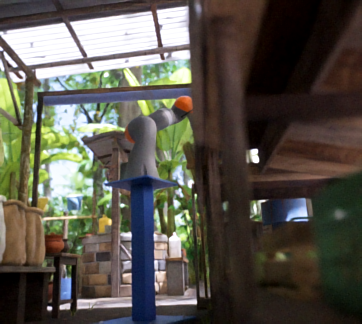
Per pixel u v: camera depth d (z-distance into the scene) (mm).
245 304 788
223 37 946
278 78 1304
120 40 3504
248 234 824
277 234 1050
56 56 3639
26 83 3587
